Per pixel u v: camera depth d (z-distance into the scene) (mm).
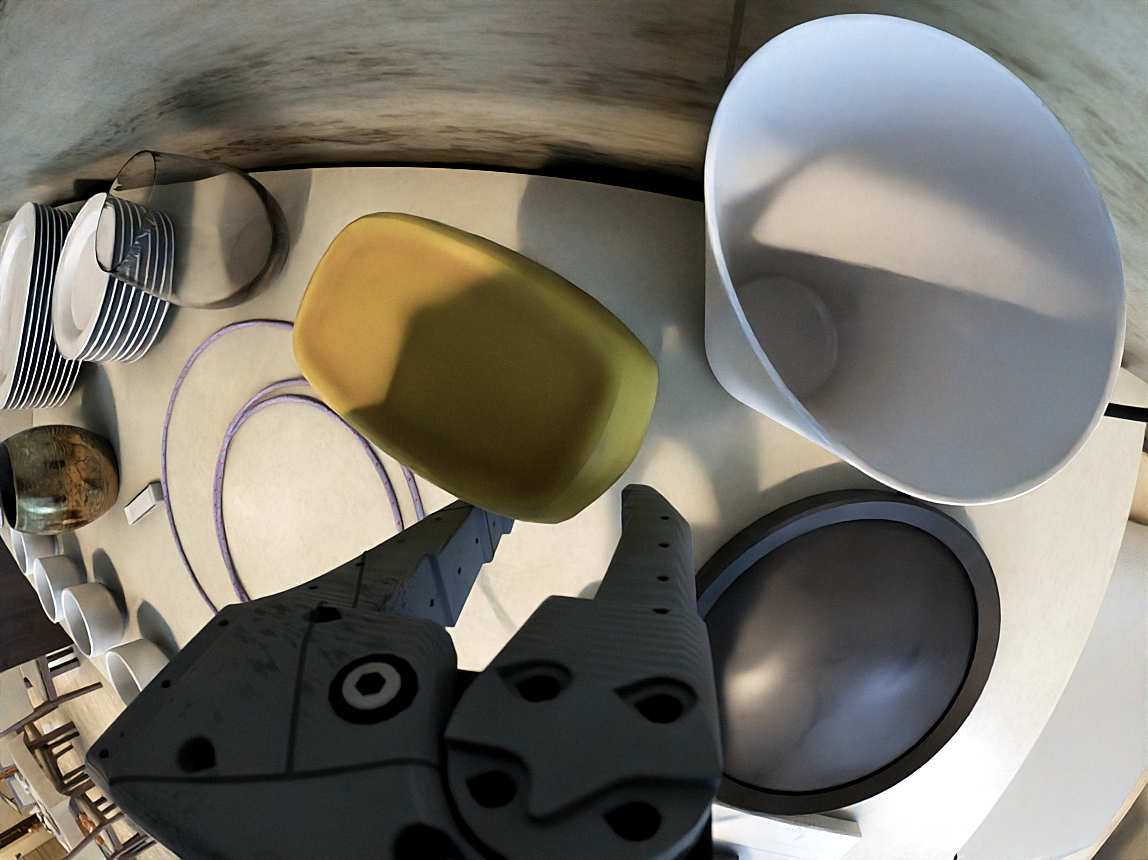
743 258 167
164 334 270
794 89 74
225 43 119
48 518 214
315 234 240
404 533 87
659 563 73
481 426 75
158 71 128
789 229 149
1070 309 62
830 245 151
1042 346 71
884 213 116
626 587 67
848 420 138
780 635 192
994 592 165
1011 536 181
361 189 234
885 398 133
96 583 288
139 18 86
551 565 225
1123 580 215
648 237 209
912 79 66
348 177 235
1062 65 52
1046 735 258
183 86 147
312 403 241
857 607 185
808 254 166
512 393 74
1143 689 225
